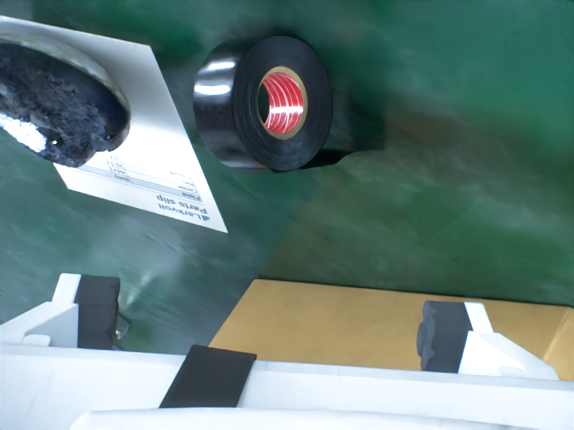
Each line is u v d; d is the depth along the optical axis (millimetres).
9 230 723
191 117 503
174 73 479
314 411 116
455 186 455
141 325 762
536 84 383
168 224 608
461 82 399
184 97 491
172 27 451
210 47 451
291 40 410
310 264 572
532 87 385
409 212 488
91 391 221
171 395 213
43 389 220
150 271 675
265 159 403
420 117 427
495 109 403
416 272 530
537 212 445
